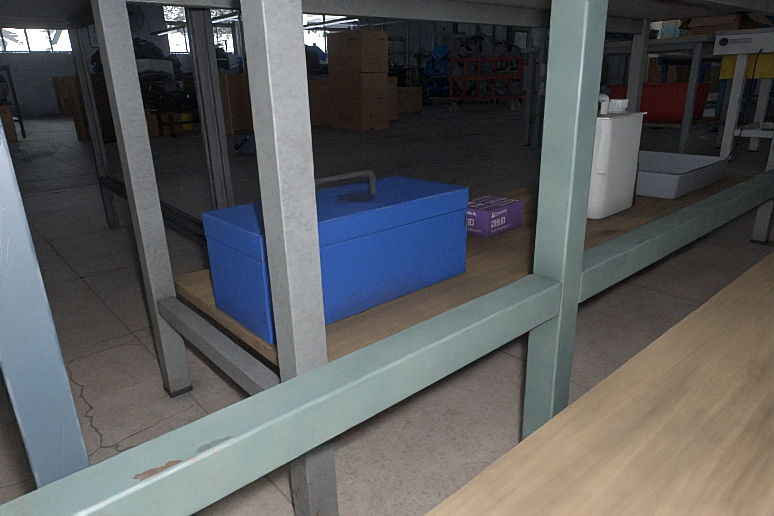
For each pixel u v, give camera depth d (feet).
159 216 2.930
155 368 3.580
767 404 1.704
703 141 13.781
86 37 38.255
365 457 2.676
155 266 2.980
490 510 1.325
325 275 2.422
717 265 5.117
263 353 2.364
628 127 4.074
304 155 1.630
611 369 3.394
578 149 1.748
